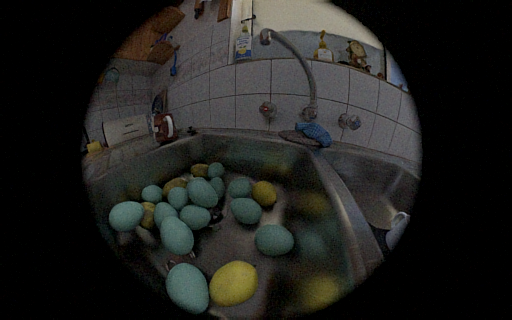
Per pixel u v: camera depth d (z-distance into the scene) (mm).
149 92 552
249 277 63
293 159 243
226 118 415
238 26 255
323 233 59
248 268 76
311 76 186
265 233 120
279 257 109
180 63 361
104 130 186
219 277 61
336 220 52
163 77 448
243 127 405
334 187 80
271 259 110
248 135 302
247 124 394
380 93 137
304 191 153
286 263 88
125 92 333
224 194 270
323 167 121
